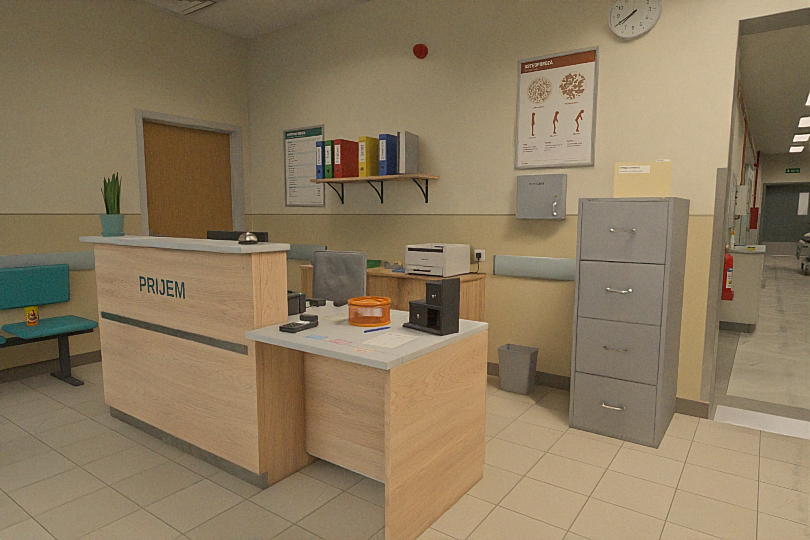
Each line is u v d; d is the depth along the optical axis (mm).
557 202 3395
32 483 2333
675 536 1956
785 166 14837
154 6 4362
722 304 5402
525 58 3521
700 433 2874
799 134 11110
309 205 4866
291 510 2123
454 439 2127
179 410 2596
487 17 3654
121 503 2172
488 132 3734
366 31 4295
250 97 5240
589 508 2141
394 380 1741
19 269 3643
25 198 3747
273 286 2243
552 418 3082
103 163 4166
